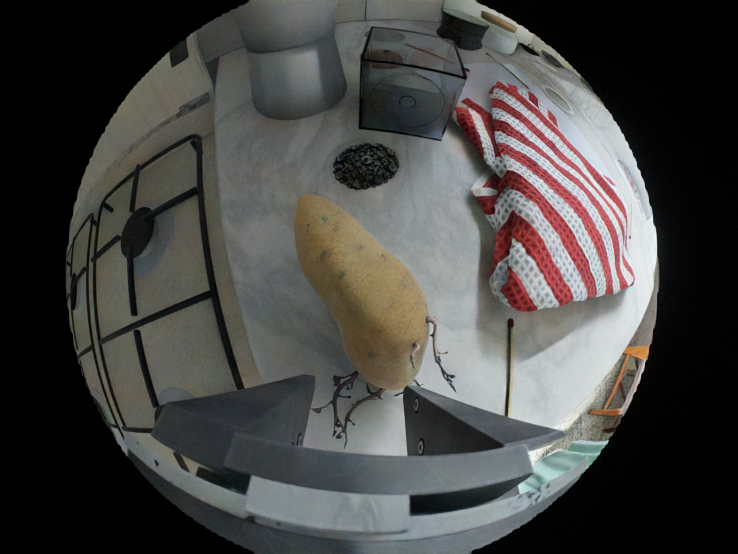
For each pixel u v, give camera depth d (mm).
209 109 272
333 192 195
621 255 164
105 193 267
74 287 219
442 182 201
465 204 197
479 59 262
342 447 153
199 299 226
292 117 208
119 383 223
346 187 197
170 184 293
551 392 162
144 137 258
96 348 230
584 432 936
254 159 202
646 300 185
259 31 116
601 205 156
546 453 927
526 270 150
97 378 216
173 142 289
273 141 207
